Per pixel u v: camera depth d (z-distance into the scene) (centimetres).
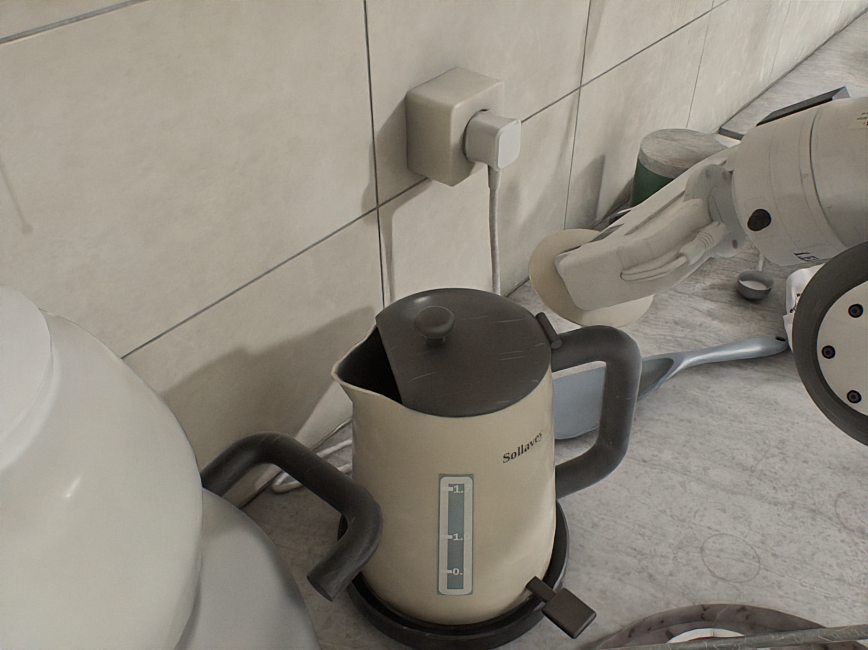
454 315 49.8
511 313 50.3
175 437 21.0
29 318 18.2
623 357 51.6
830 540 62.5
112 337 48.5
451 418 44.7
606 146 91.2
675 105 101.8
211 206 50.2
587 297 49.9
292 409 65.7
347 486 31.6
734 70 113.3
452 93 59.7
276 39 48.8
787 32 124.6
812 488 66.4
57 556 16.2
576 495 66.1
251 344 58.5
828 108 43.8
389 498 49.9
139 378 21.5
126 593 17.6
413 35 58.2
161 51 43.1
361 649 56.0
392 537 51.8
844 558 61.3
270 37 48.3
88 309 46.3
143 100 43.5
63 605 16.4
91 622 16.9
